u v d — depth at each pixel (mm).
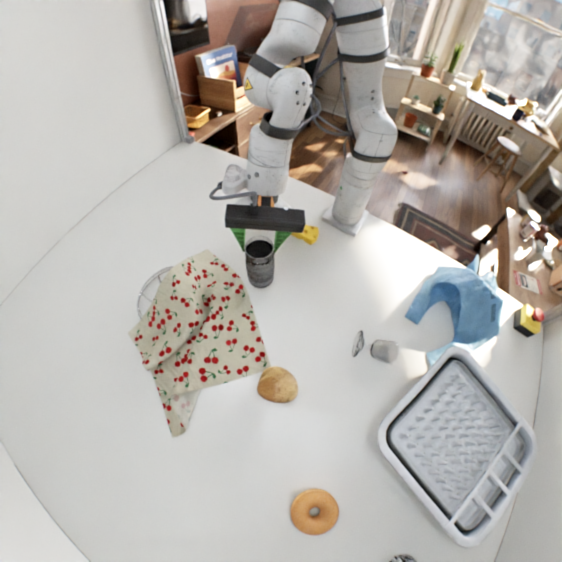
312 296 637
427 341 582
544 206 1932
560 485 295
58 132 535
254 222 386
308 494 393
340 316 613
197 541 359
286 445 469
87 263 668
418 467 407
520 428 404
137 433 462
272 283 652
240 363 551
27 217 572
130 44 550
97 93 568
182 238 717
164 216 759
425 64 1782
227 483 426
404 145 2303
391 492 414
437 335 590
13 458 386
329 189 1882
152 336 563
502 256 1207
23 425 431
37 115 458
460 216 1827
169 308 560
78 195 701
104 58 517
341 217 717
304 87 294
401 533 367
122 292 626
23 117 429
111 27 472
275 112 314
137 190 822
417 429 447
